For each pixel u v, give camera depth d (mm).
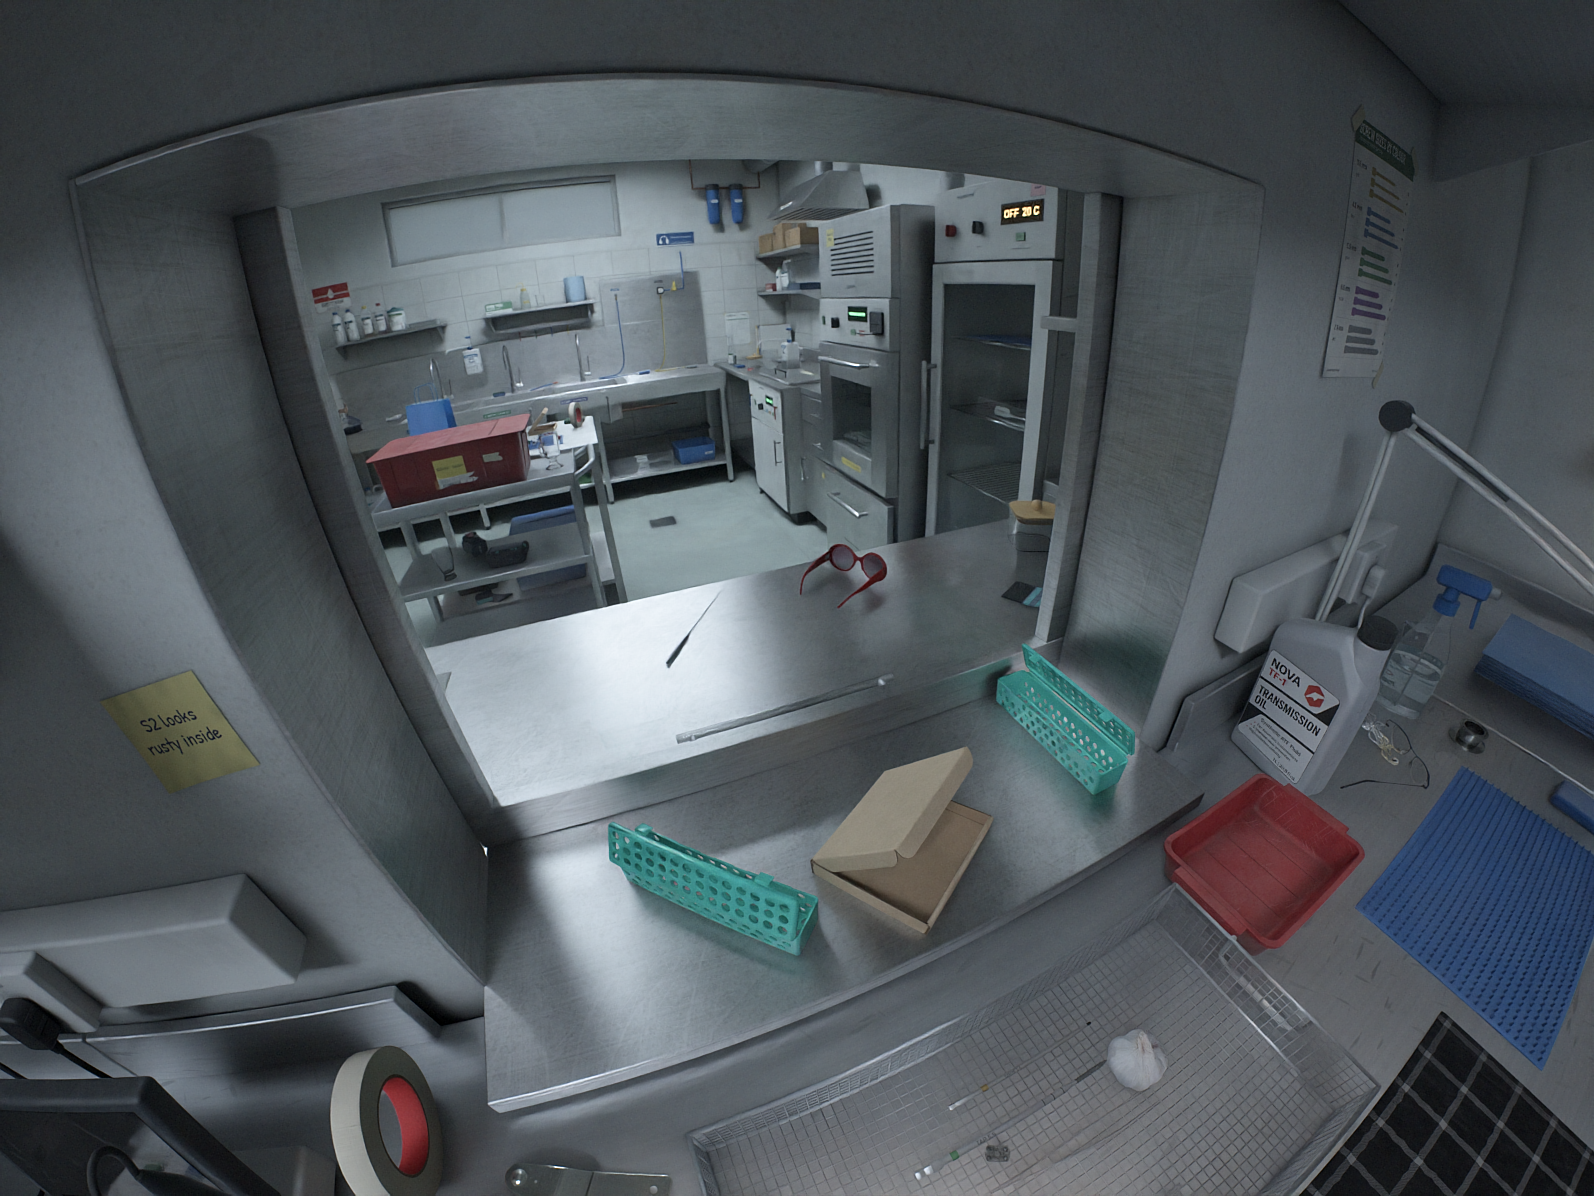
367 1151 244
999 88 279
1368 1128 280
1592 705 575
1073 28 274
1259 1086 339
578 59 204
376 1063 305
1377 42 364
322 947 348
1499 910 402
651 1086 393
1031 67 279
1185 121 332
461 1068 387
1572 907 363
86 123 120
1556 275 679
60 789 216
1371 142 417
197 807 266
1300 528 659
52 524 176
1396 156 443
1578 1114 201
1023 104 289
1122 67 297
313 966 351
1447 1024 328
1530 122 351
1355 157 417
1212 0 291
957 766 538
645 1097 384
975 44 262
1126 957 472
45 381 153
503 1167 320
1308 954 433
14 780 197
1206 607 624
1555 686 632
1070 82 291
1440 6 263
